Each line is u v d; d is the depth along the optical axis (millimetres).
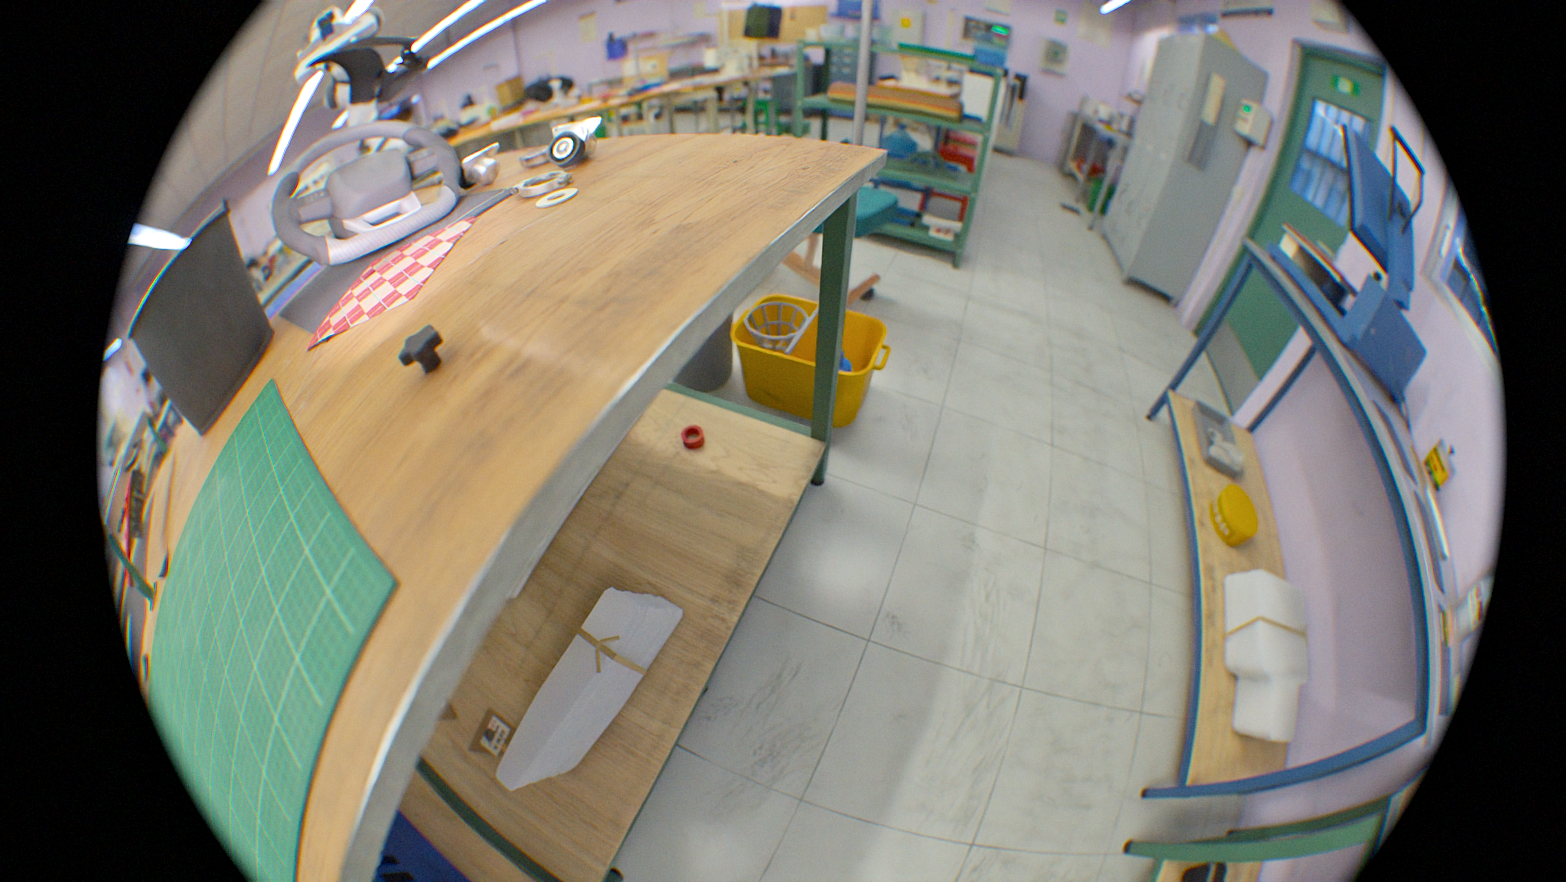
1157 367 1615
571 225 363
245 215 2370
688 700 667
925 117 1460
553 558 818
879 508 1148
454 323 265
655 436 1026
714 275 287
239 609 94
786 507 917
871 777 736
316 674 97
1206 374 1634
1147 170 1719
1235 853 220
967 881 559
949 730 795
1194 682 663
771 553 859
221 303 166
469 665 649
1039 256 2190
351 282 357
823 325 768
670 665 705
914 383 1446
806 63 3881
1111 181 3029
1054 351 1609
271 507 147
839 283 686
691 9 3944
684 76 4934
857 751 774
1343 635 422
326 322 290
